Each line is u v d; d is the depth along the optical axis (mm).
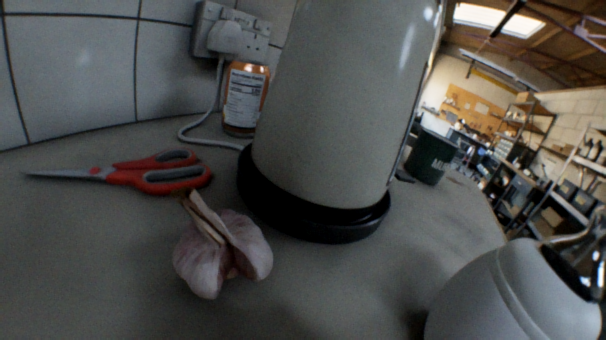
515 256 63
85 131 183
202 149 232
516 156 2283
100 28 137
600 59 1436
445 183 382
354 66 113
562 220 945
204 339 74
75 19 107
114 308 65
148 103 243
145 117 249
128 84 204
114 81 185
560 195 1055
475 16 2845
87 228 92
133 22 167
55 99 126
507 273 61
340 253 154
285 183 152
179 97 284
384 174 155
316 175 142
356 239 166
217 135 277
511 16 1449
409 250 175
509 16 1476
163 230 121
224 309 92
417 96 136
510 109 4214
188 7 215
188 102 303
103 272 76
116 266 84
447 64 4947
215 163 215
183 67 263
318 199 149
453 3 2628
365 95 119
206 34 239
